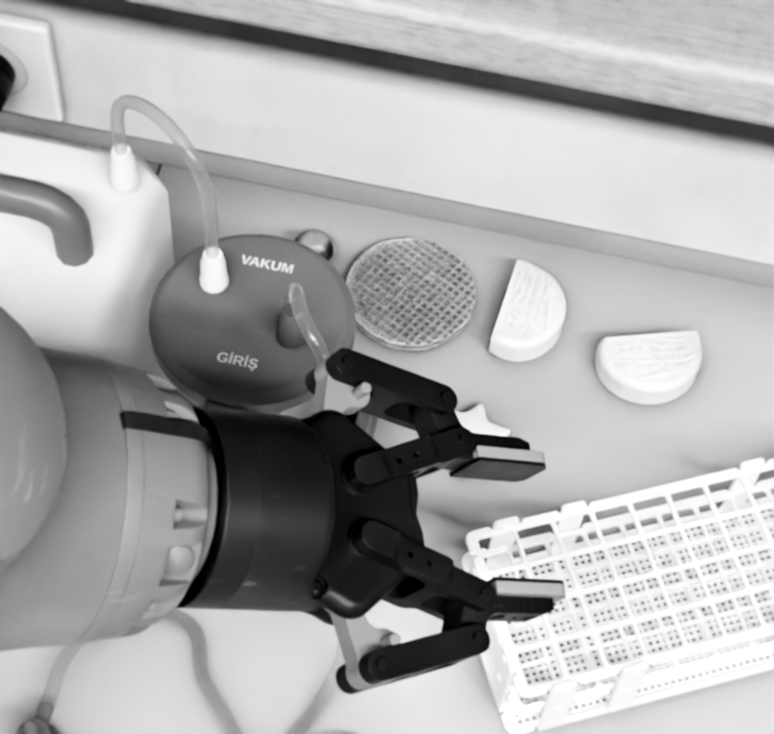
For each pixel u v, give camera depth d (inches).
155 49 39.59
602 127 38.61
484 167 40.65
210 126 41.52
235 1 26.28
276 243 36.90
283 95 40.00
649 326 44.74
